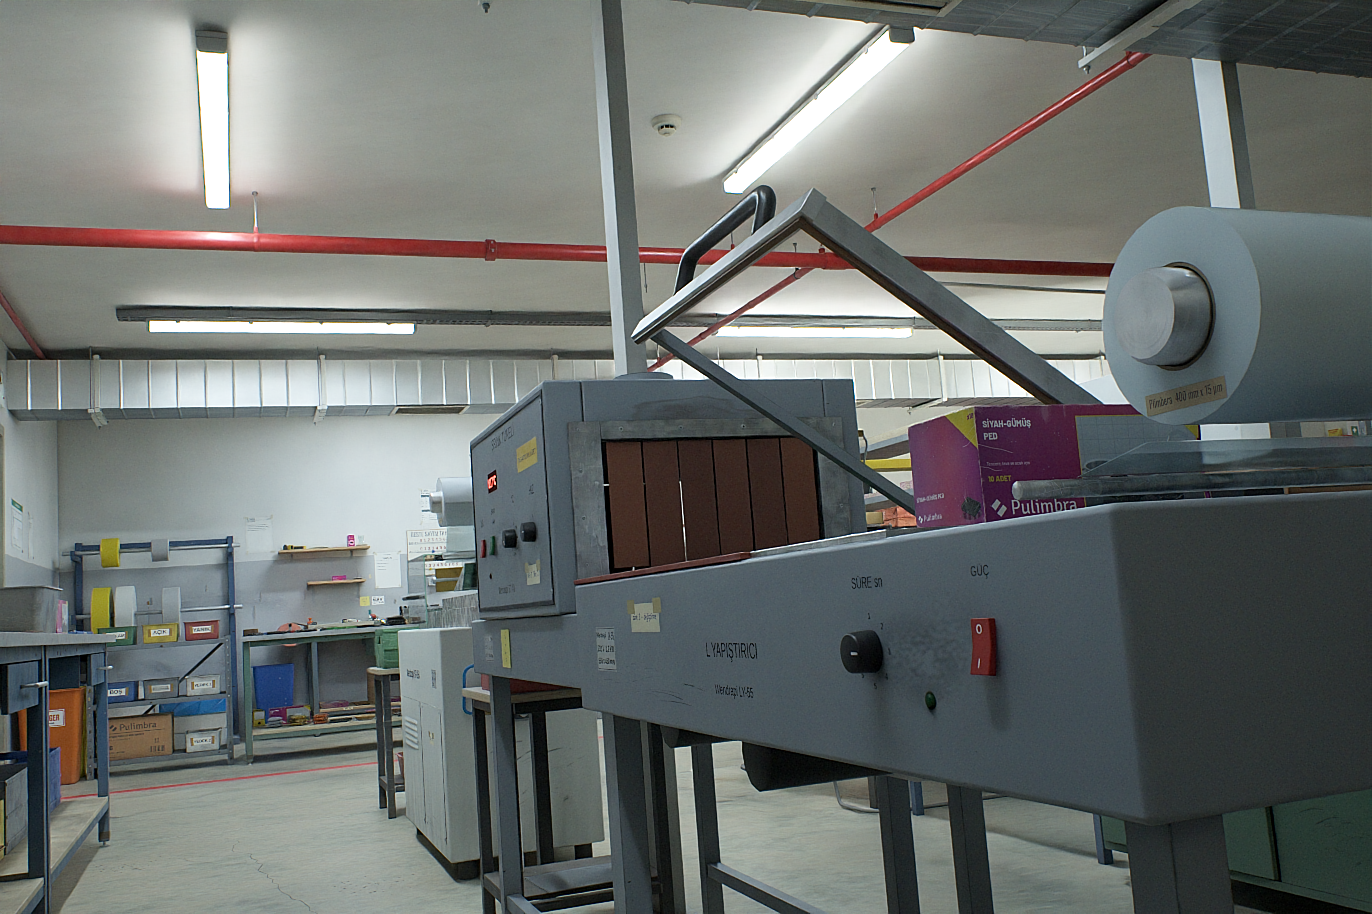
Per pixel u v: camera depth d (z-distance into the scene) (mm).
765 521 2183
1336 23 3445
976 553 831
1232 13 3333
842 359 9962
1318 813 2577
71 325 7132
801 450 2228
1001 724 809
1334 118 5295
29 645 2955
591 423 2093
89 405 7643
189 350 7966
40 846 3295
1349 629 750
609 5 3452
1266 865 2691
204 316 6932
